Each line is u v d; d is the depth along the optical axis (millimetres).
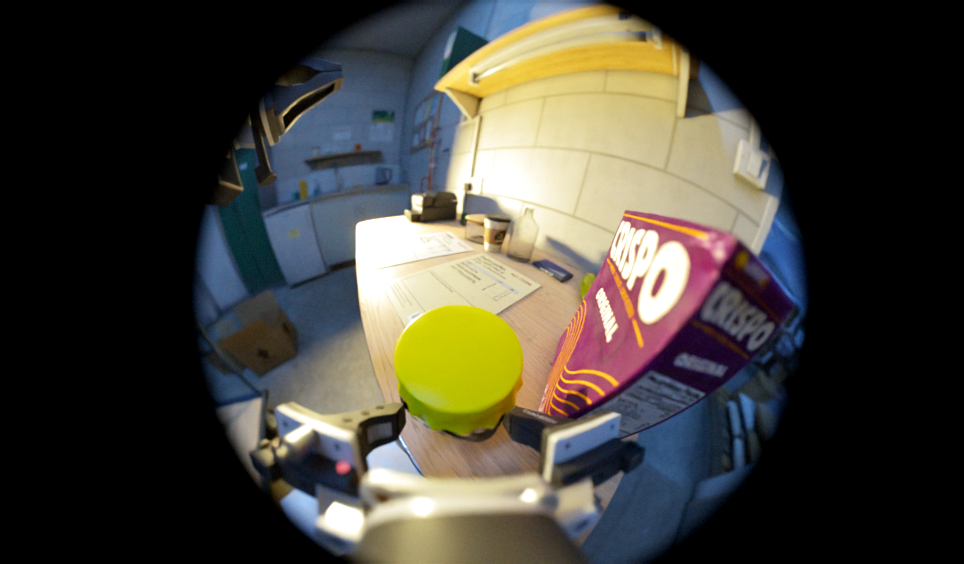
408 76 862
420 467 93
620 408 68
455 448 117
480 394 78
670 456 434
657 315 52
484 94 473
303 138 584
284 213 667
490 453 118
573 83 257
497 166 628
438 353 93
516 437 89
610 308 116
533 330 268
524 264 476
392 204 1523
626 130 251
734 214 128
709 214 184
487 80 358
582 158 382
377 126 1137
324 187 1128
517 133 492
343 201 1111
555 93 315
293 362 550
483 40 234
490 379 86
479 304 297
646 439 579
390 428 70
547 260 501
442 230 630
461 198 894
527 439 85
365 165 1360
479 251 500
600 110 265
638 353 58
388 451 227
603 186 376
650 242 68
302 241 937
